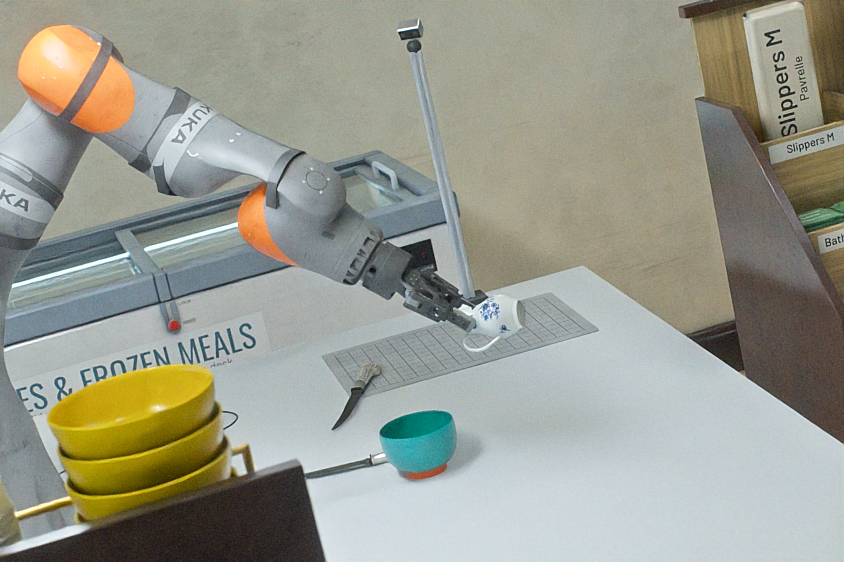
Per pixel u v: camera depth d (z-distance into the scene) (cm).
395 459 296.8
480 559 265.9
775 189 317.2
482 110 507.4
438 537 276.1
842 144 330.8
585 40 511.5
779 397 339.0
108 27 476.8
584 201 520.3
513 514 278.3
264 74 489.7
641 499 273.8
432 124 373.1
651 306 531.7
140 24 478.8
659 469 282.7
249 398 354.5
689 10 331.7
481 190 511.6
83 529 155.1
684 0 516.9
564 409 314.6
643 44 516.2
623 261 526.8
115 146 287.7
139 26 478.9
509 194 514.0
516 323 286.4
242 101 489.5
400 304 435.7
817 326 315.3
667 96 520.9
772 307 330.9
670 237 529.2
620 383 320.7
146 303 419.3
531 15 506.1
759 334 339.8
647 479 280.1
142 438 158.6
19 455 297.3
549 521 273.2
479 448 306.0
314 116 495.4
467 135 507.6
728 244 341.9
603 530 266.5
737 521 260.1
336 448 319.7
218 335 425.5
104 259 474.3
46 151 291.9
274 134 493.4
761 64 328.4
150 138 285.8
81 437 158.9
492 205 513.3
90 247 475.6
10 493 296.1
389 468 306.0
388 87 499.3
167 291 420.1
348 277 287.5
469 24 501.9
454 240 378.4
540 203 516.9
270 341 429.0
